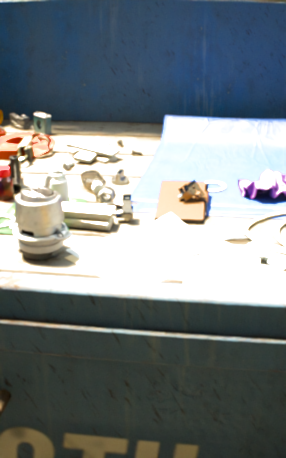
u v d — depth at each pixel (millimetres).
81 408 634
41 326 600
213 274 1025
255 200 1792
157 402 618
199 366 591
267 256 1481
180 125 2287
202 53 2368
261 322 573
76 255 1510
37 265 1473
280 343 571
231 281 1004
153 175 1972
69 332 598
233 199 1799
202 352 585
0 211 1749
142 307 584
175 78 2415
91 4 2361
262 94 2388
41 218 1447
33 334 604
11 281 605
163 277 1415
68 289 592
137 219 1693
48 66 2467
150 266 1460
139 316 588
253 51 2338
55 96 2505
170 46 2376
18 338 608
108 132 2388
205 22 2326
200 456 634
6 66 2490
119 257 1498
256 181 1790
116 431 638
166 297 579
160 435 632
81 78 2466
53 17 2398
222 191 1852
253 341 574
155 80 2429
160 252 1520
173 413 620
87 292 589
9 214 1721
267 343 573
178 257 1493
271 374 590
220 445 626
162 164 2059
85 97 2490
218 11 2306
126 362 607
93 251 1526
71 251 1530
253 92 2391
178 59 2389
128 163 2080
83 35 2407
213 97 2420
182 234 1605
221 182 1916
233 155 2129
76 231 1632
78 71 2458
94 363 613
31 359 622
